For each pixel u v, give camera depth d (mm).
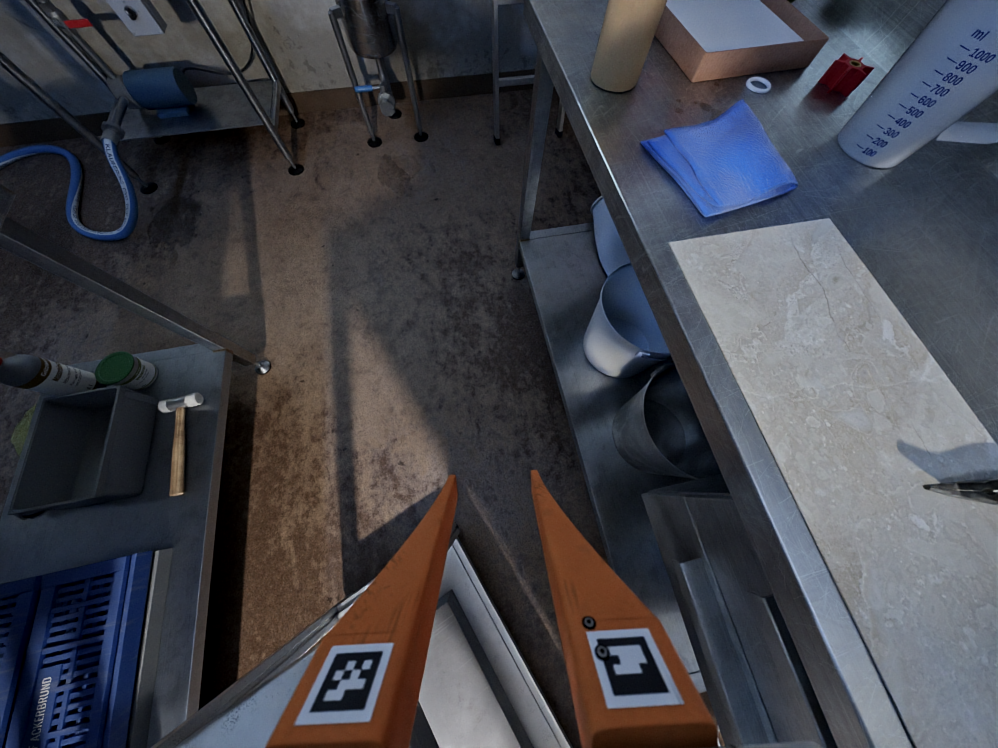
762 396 331
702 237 406
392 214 1557
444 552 130
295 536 1048
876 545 282
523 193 1033
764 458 310
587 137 495
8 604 730
